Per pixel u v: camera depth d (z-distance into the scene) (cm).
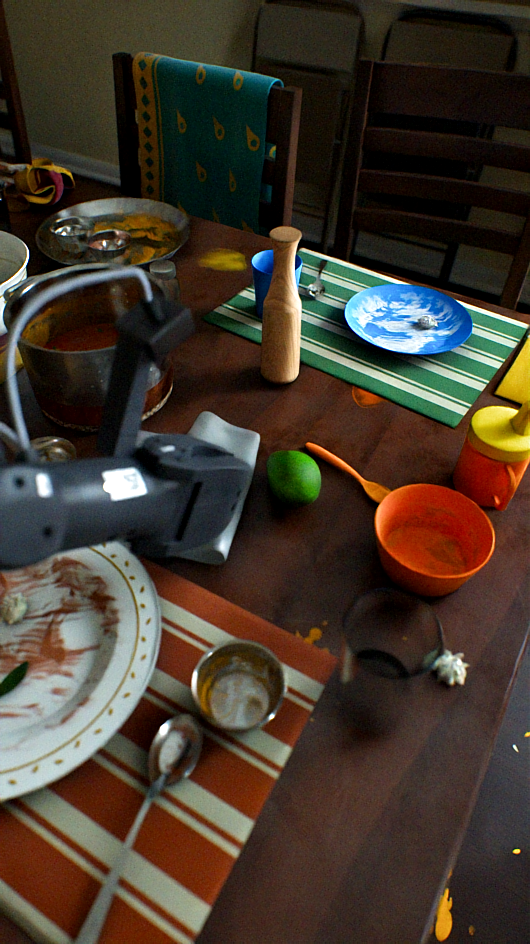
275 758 50.3
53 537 39.1
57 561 61.6
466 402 81.9
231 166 124.1
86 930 41.9
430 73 123.6
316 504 69.5
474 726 52.5
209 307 97.8
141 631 55.7
